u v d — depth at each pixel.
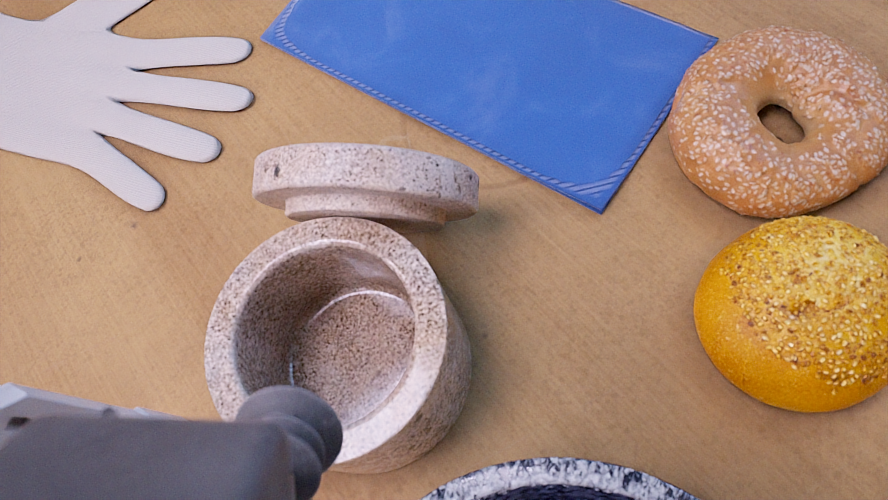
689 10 0.306
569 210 0.281
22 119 0.368
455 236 0.287
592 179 0.279
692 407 0.241
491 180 0.294
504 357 0.262
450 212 0.249
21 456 0.065
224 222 0.316
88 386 0.298
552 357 0.258
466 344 0.252
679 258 0.263
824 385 0.209
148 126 0.344
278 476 0.068
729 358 0.224
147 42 0.370
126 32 0.382
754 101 0.259
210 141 0.333
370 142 0.316
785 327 0.211
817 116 0.252
